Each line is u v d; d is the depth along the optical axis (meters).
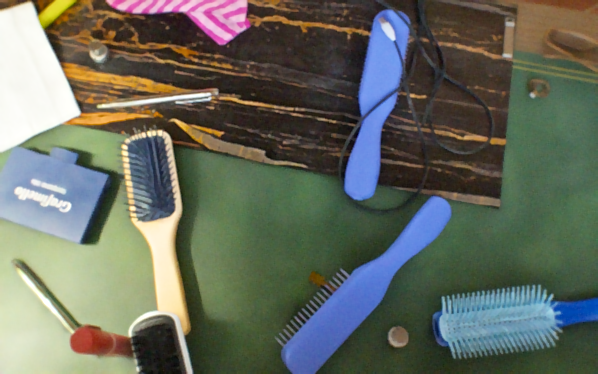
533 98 0.634
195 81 0.636
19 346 0.549
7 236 0.582
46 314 0.558
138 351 0.505
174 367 0.509
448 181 0.600
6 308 0.560
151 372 0.503
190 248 0.579
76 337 0.425
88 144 0.615
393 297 0.565
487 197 0.595
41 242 0.581
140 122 0.620
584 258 0.578
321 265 0.574
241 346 0.549
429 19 0.662
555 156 0.612
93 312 0.559
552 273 0.573
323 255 0.577
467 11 0.666
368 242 0.582
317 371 0.542
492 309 0.548
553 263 0.576
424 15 0.653
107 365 0.543
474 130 0.618
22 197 0.579
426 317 0.559
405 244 0.534
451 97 0.631
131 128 0.618
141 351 0.512
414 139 0.615
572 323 0.557
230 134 0.616
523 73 0.644
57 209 0.575
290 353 0.503
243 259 0.576
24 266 0.572
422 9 0.653
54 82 0.630
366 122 0.580
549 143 0.617
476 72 0.641
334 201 0.595
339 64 0.643
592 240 0.583
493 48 0.651
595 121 0.625
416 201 0.596
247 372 0.542
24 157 0.592
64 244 0.580
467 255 0.578
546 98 0.634
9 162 0.591
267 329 0.554
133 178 0.583
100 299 0.563
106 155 0.611
